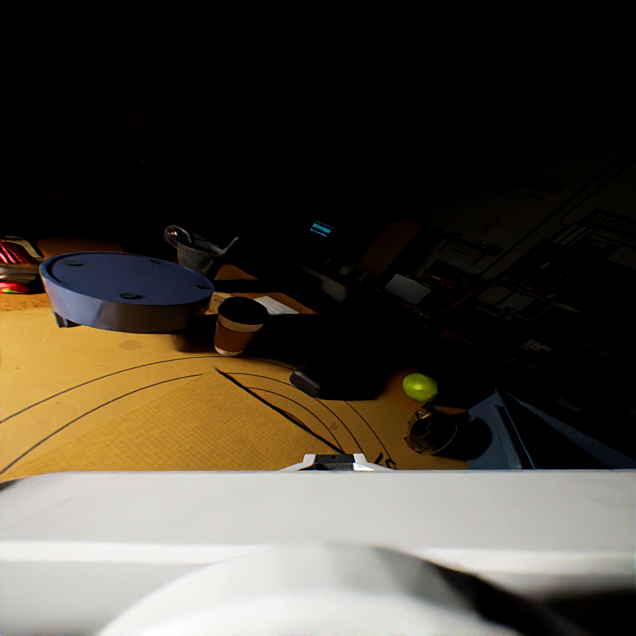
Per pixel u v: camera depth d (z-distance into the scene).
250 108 2.203
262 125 2.401
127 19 0.464
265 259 2.967
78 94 1.453
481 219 2.381
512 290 2.460
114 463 0.168
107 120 1.337
